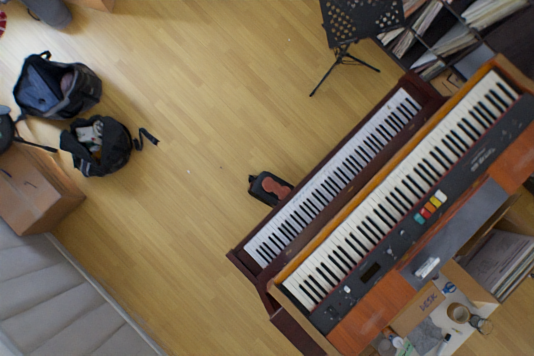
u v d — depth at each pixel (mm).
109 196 2650
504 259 1636
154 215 2643
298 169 2659
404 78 1976
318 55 2701
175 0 2723
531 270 1566
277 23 2713
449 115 1465
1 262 1999
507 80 1469
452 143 1460
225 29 2711
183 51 2703
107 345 2161
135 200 2649
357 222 1444
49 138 2672
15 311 1802
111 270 2624
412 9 2185
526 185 2613
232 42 2706
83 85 2453
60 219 2590
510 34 1771
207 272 2622
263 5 2720
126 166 2661
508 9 1691
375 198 1449
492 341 2595
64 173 2636
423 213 1411
